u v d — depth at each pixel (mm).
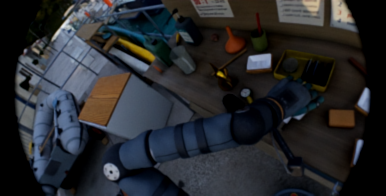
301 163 224
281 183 1157
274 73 688
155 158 264
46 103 3109
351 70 550
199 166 1582
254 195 1212
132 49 2249
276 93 314
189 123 272
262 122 239
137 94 1730
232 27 1031
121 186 269
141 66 2010
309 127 551
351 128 464
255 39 774
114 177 267
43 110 3101
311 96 311
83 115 1784
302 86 317
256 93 734
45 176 1796
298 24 704
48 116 3145
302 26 698
